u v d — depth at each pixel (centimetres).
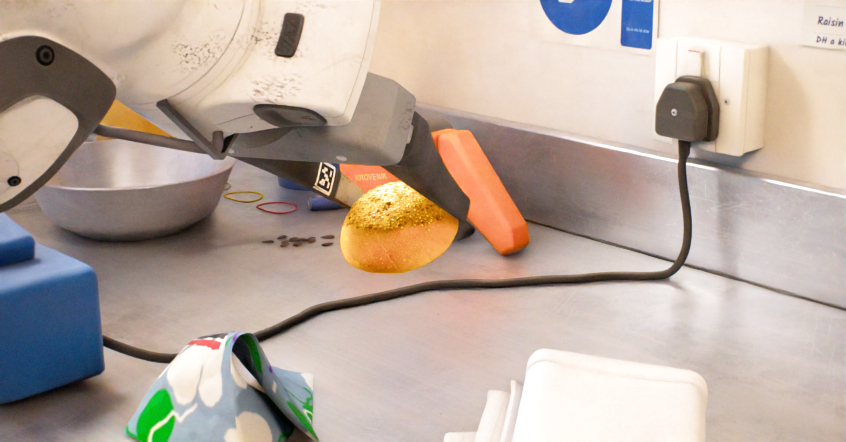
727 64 102.8
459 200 77.9
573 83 120.3
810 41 101.1
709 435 80.3
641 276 107.9
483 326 98.4
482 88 129.3
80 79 53.4
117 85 56.2
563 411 68.0
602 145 116.2
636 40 113.7
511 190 125.8
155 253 116.5
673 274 108.2
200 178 117.3
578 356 72.0
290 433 80.7
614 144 115.9
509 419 70.6
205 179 118.3
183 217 119.1
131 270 112.0
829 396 85.6
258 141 65.1
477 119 127.4
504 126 124.8
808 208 101.7
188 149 60.7
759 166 107.0
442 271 110.9
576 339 95.7
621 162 114.8
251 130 60.8
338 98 57.5
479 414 83.5
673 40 106.3
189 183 117.0
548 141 120.9
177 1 54.3
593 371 71.4
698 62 104.3
